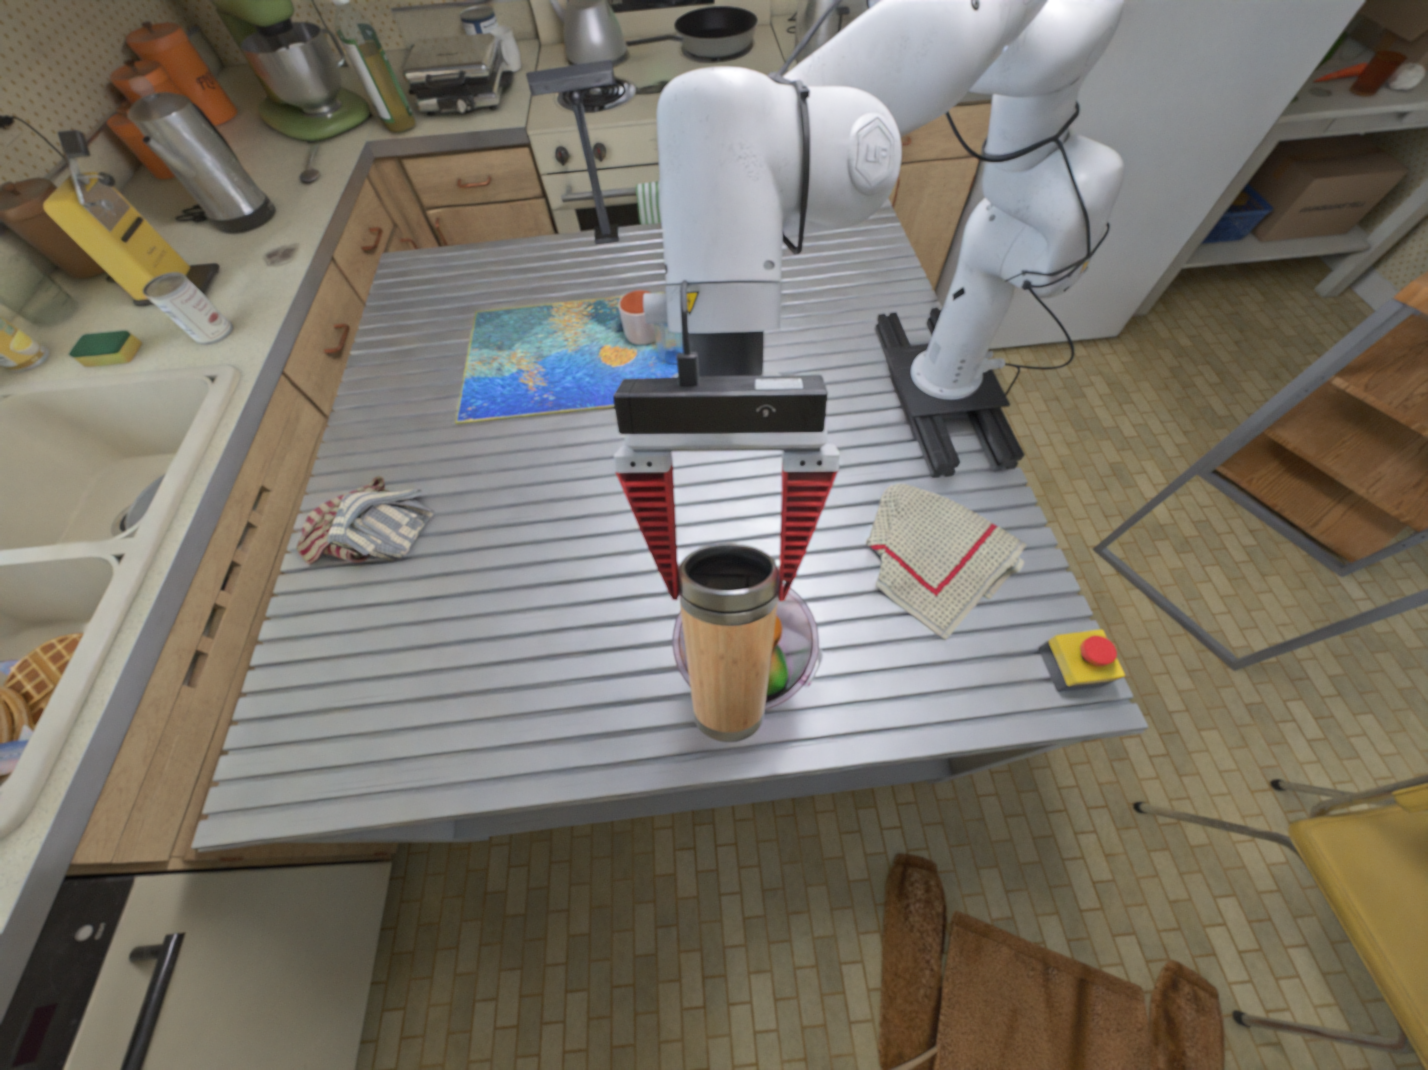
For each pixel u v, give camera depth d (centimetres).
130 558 83.9
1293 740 148.4
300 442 116.4
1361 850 98.0
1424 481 157.4
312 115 150.2
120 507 113.0
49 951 66.9
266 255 124.6
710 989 127.6
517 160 159.3
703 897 136.6
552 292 125.2
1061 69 48.3
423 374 113.7
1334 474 161.1
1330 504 176.6
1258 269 244.6
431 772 74.6
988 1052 118.2
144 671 78.9
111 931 73.6
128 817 76.6
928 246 193.8
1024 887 134.7
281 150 149.4
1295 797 141.7
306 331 122.8
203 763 90.1
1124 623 166.7
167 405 108.8
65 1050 67.5
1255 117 153.9
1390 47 177.5
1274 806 140.9
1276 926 128.7
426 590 88.5
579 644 82.8
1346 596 167.8
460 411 107.4
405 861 143.5
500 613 86.9
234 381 103.5
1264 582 171.2
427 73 145.9
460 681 80.8
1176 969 124.1
